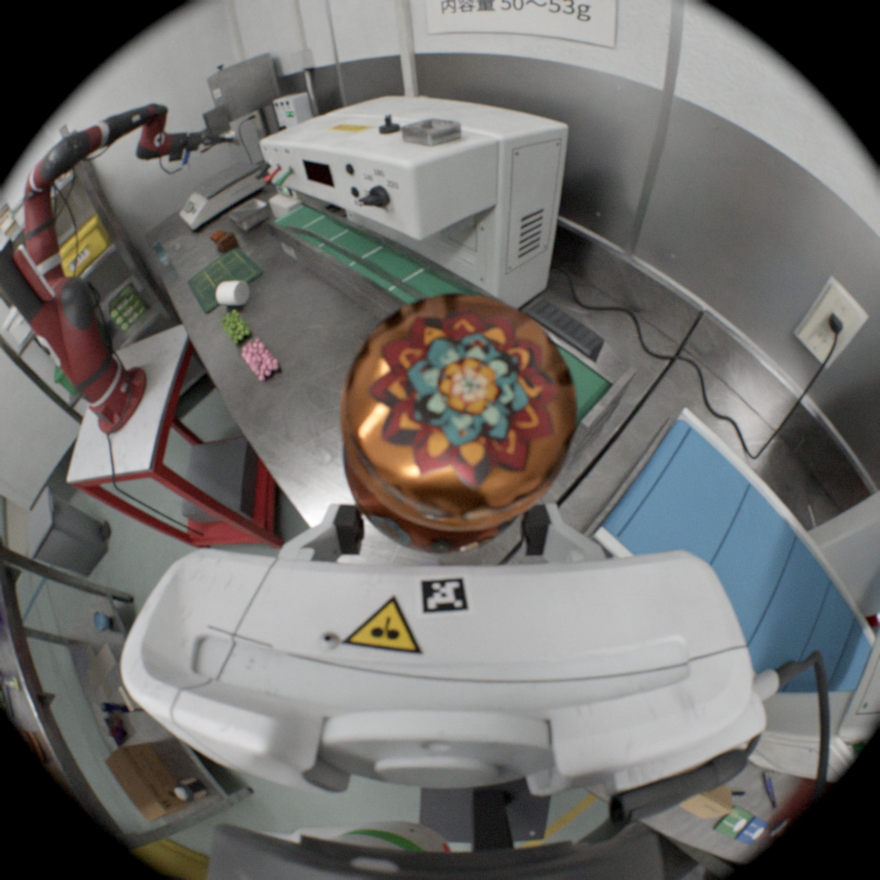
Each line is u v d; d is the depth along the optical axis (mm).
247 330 661
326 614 100
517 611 101
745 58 125
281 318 686
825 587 303
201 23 420
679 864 432
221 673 78
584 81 354
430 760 63
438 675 86
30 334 677
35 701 289
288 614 98
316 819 818
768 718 203
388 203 358
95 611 993
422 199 336
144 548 1334
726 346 517
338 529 153
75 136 240
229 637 87
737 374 530
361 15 406
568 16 244
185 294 783
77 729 790
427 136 301
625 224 540
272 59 675
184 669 73
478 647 91
